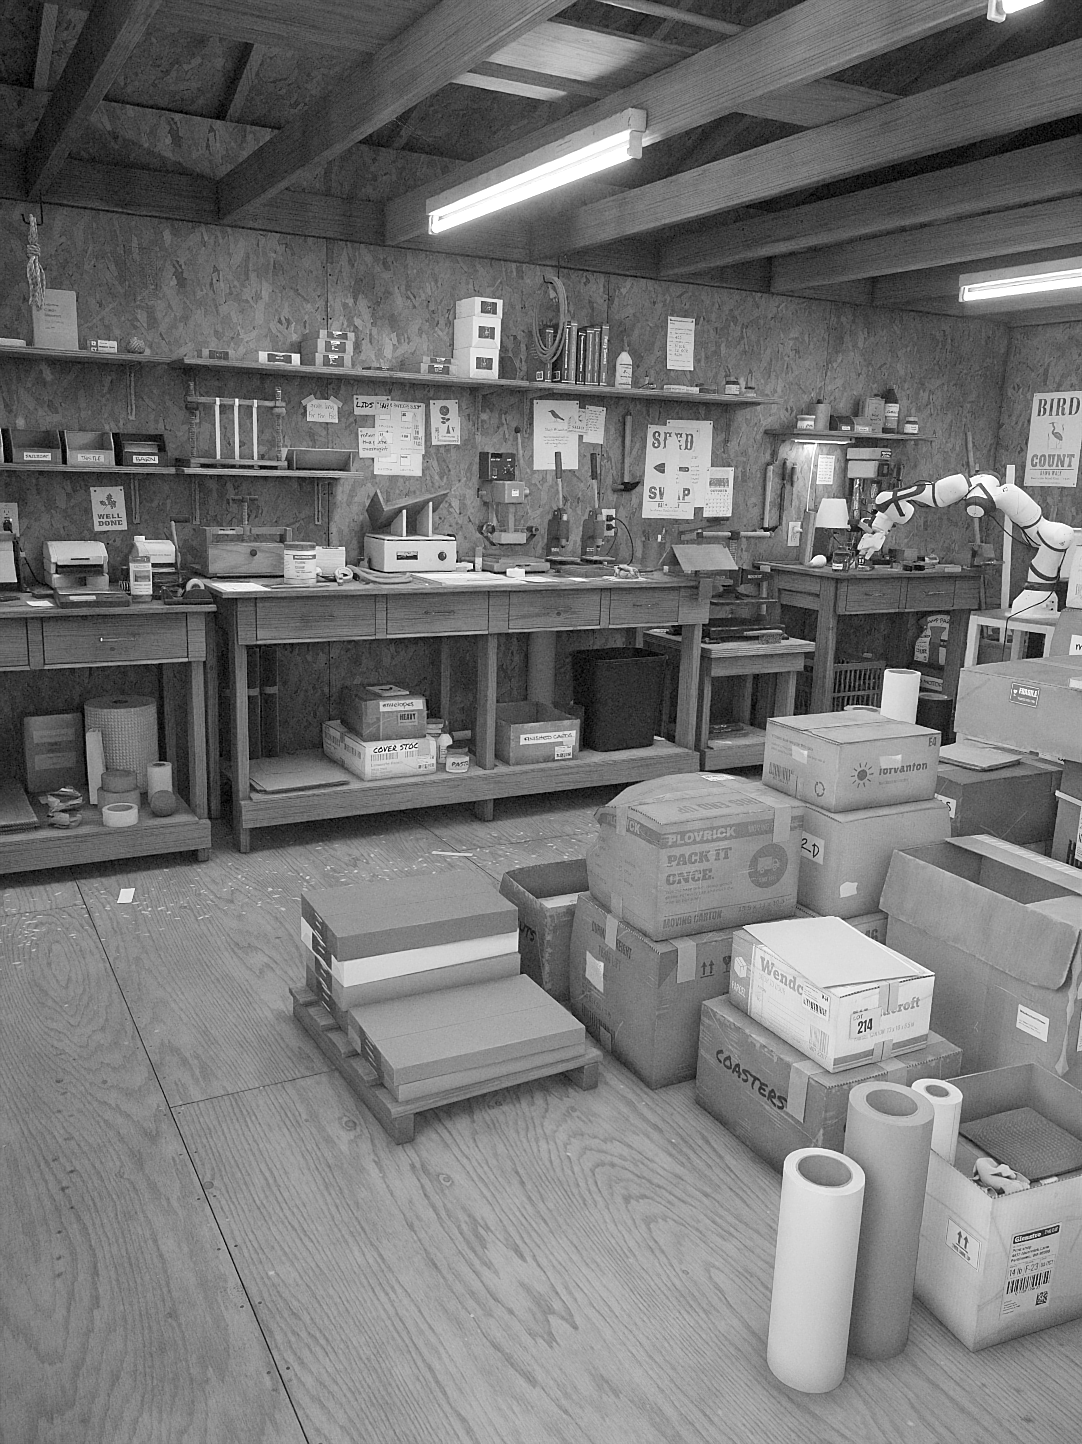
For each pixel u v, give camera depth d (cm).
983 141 485.0
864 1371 174.5
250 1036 268.4
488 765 429.1
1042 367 578.1
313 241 418.9
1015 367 591.9
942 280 504.2
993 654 550.5
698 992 250.5
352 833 414.9
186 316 403.7
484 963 266.9
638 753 461.7
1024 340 586.0
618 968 258.9
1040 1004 227.9
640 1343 178.6
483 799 426.9
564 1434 161.4
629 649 484.8
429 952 260.2
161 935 322.6
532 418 475.1
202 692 369.7
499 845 407.2
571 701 496.9
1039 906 229.6
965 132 270.0
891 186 369.0
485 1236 202.0
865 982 215.0
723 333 510.7
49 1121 232.1
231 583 383.5
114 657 350.9
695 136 453.4
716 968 251.3
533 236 451.1
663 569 481.3
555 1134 233.3
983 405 595.1
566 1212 209.2
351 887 277.2
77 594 347.2
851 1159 171.5
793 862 260.6
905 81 437.3
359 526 449.4
